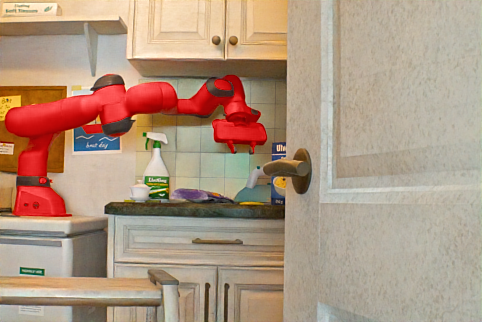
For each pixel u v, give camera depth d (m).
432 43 0.634
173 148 2.767
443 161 0.619
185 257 2.175
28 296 1.175
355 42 0.788
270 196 2.487
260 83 2.778
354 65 0.789
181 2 2.457
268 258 2.169
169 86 2.370
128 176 2.772
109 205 2.155
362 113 0.767
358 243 0.761
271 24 2.448
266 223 2.179
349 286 0.777
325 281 0.839
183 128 2.771
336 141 0.846
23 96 2.789
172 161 2.764
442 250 0.604
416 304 0.640
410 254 0.656
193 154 2.764
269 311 2.158
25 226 2.096
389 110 0.710
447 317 0.590
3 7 2.628
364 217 0.750
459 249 0.580
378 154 0.730
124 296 1.222
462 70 0.587
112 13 2.814
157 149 2.642
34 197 2.354
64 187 2.773
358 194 0.775
